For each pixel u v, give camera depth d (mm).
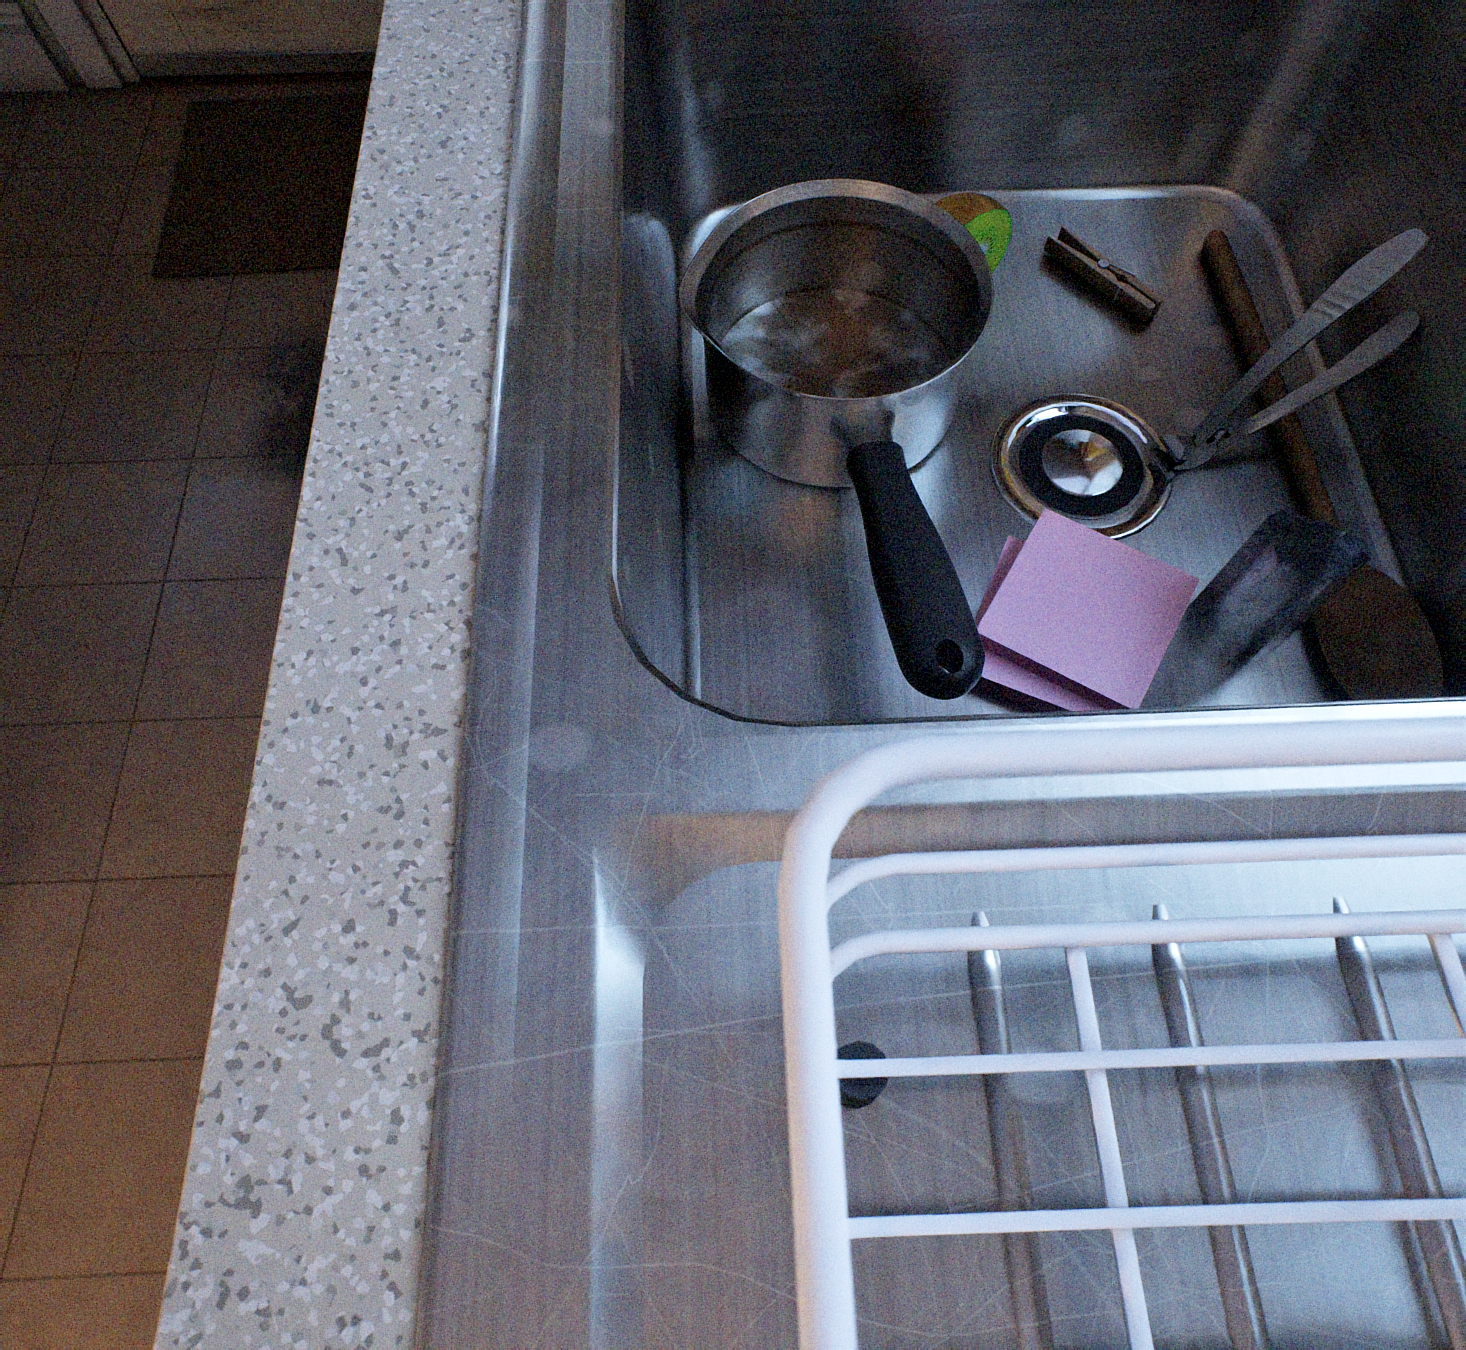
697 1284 223
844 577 490
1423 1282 222
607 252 344
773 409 469
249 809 266
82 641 1322
